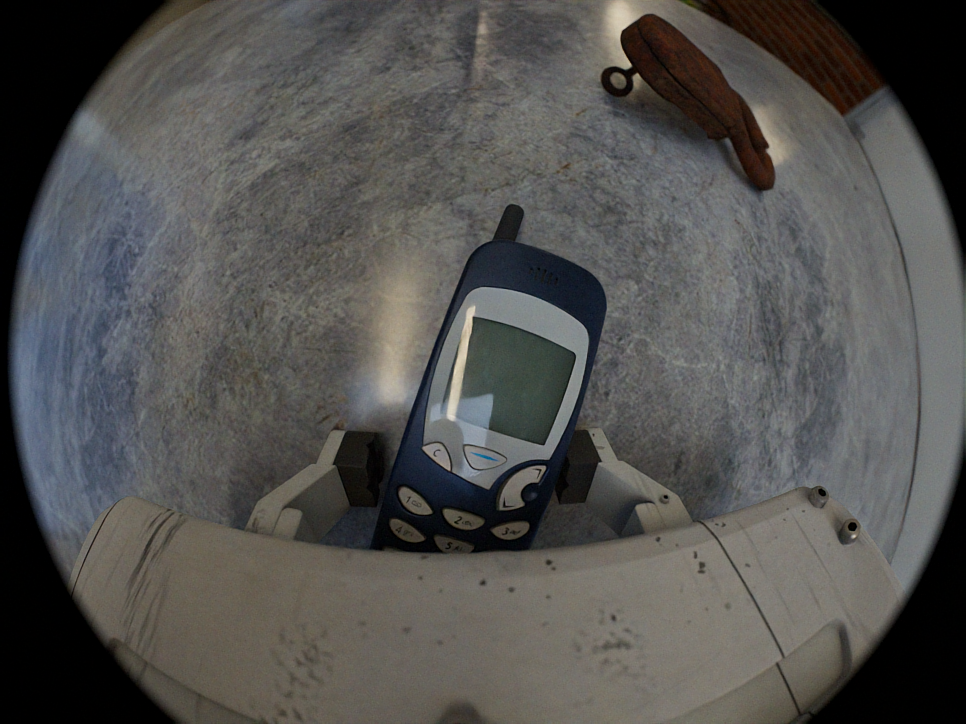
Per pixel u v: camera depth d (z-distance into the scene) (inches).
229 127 4.48
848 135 7.82
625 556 2.10
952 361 4.40
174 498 3.74
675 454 4.73
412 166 4.75
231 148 4.44
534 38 5.42
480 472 3.37
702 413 4.85
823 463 5.17
